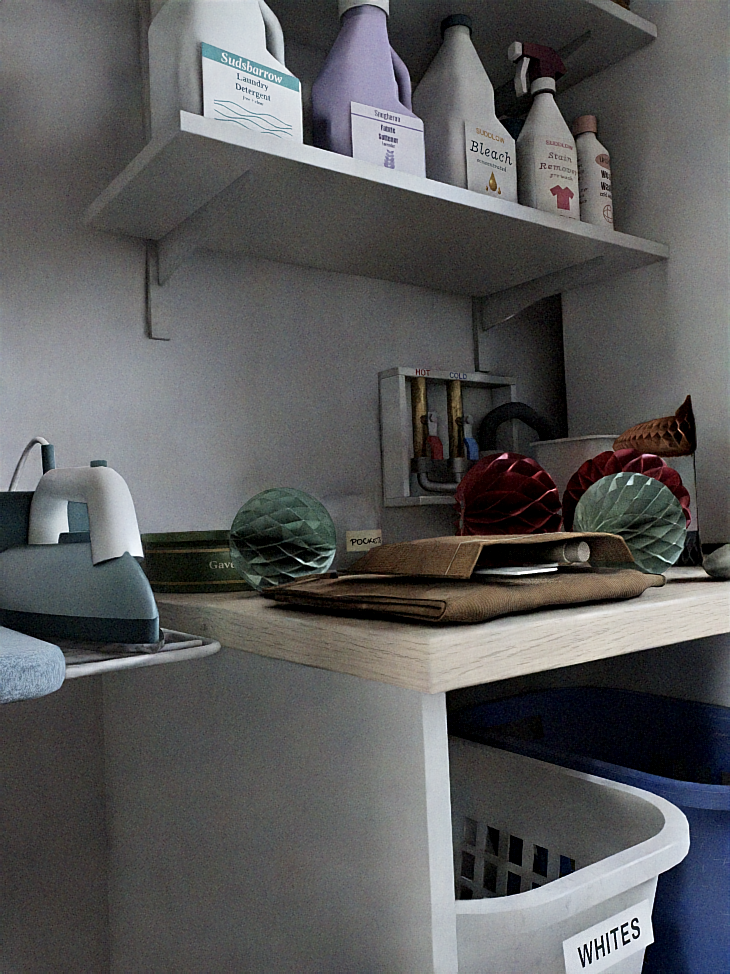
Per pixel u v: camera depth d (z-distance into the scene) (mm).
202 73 799
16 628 681
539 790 842
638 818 743
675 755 1098
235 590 830
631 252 1127
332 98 917
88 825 929
